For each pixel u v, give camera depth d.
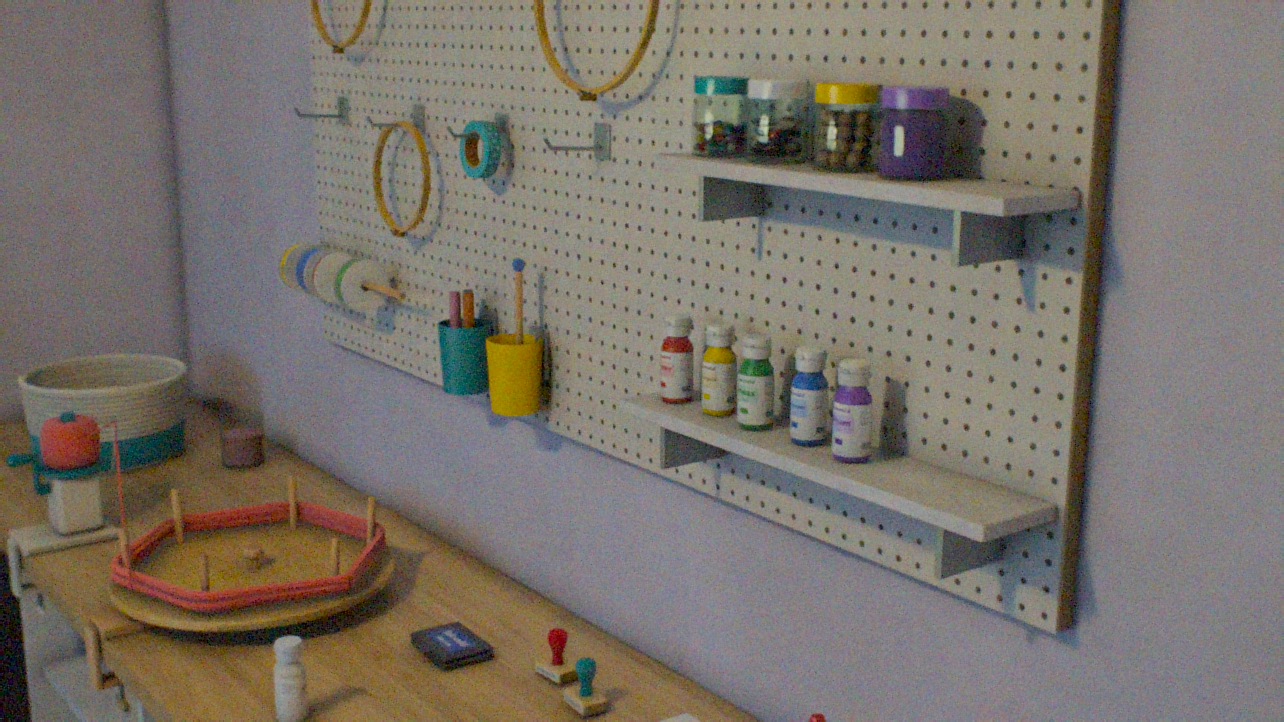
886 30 1.368
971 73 1.294
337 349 2.513
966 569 1.309
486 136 1.889
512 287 1.970
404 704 1.729
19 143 2.853
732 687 1.736
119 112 2.956
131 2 2.930
